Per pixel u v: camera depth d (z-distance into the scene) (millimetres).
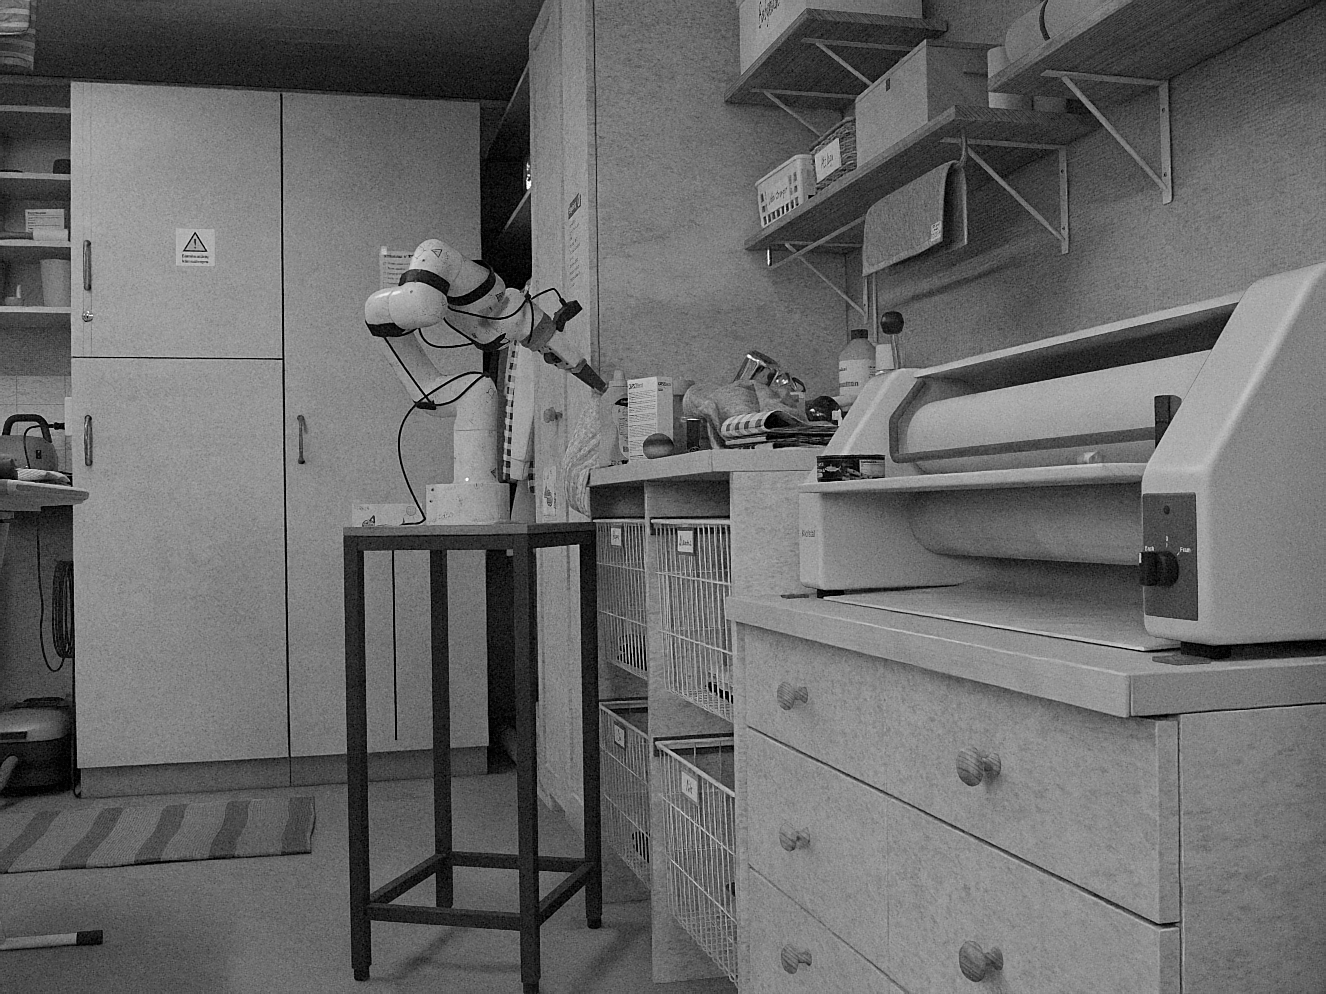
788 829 1553
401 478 4005
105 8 3757
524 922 2217
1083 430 1311
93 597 3780
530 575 2229
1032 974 1069
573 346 2565
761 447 1891
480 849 3199
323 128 3961
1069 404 1334
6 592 4271
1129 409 1231
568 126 3020
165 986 2273
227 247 3886
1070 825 1013
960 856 1190
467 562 4051
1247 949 921
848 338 2915
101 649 3783
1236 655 992
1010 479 1153
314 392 3944
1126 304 1907
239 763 3941
